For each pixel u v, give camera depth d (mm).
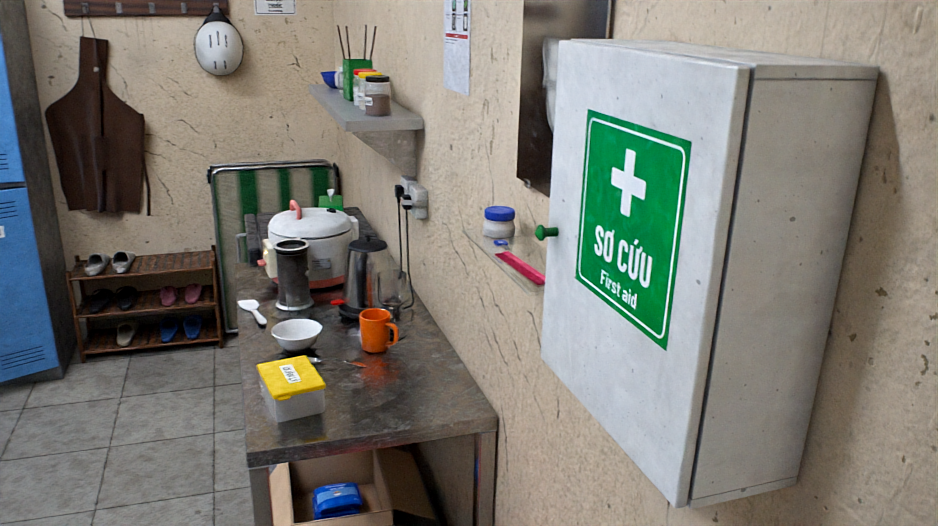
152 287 3767
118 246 3649
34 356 3204
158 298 3639
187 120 3557
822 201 630
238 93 3589
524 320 1462
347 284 2118
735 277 627
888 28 598
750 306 643
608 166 773
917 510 608
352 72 2359
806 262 647
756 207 610
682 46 773
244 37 3513
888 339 626
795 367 686
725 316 638
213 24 3370
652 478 738
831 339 690
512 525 1637
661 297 695
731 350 653
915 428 605
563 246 899
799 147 603
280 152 3745
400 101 2350
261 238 2691
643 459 753
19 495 2551
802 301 661
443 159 1926
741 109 576
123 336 3612
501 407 1643
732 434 689
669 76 652
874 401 646
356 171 3308
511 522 1642
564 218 889
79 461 2756
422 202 2103
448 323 2015
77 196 3501
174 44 3428
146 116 3493
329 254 2301
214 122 3599
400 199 2256
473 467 1898
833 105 600
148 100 3473
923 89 572
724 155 588
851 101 605
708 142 606
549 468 1400
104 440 2894
